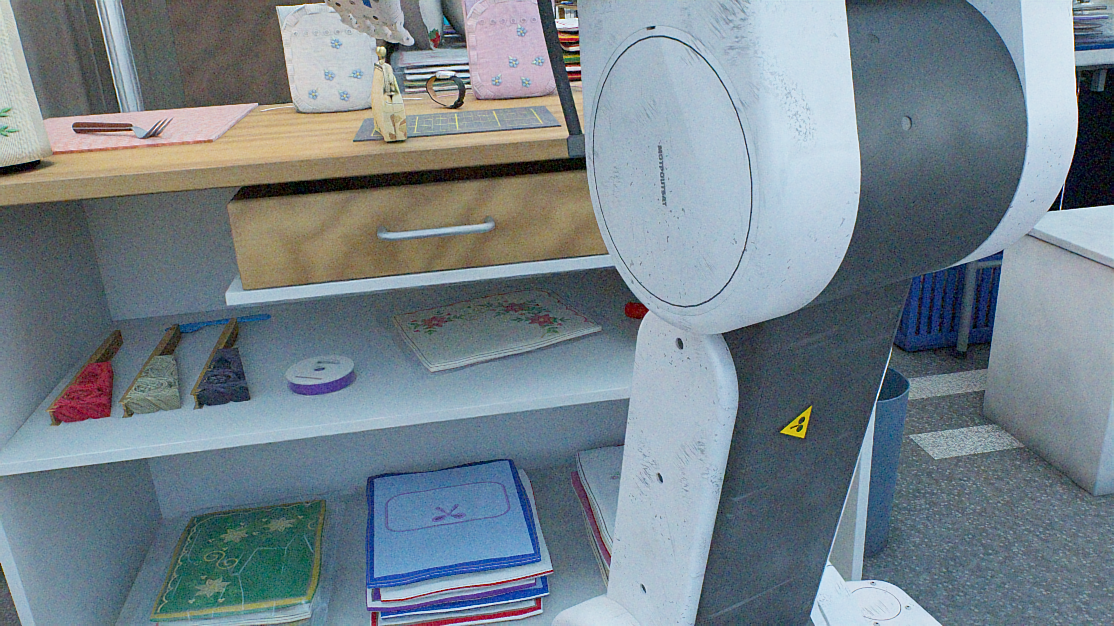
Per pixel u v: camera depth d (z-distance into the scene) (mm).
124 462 1414
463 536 1291
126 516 1398
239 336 1333
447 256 1001
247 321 1393
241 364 1181
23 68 922
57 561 1146
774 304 386
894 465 1435
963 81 391
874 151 365
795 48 341
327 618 1293
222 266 1430
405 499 1393
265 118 1234
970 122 391
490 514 1341
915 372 2135
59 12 1801
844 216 366
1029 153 414
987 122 396
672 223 411
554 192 996
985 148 398
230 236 1415
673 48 382
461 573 1227
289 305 1453
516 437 1627
